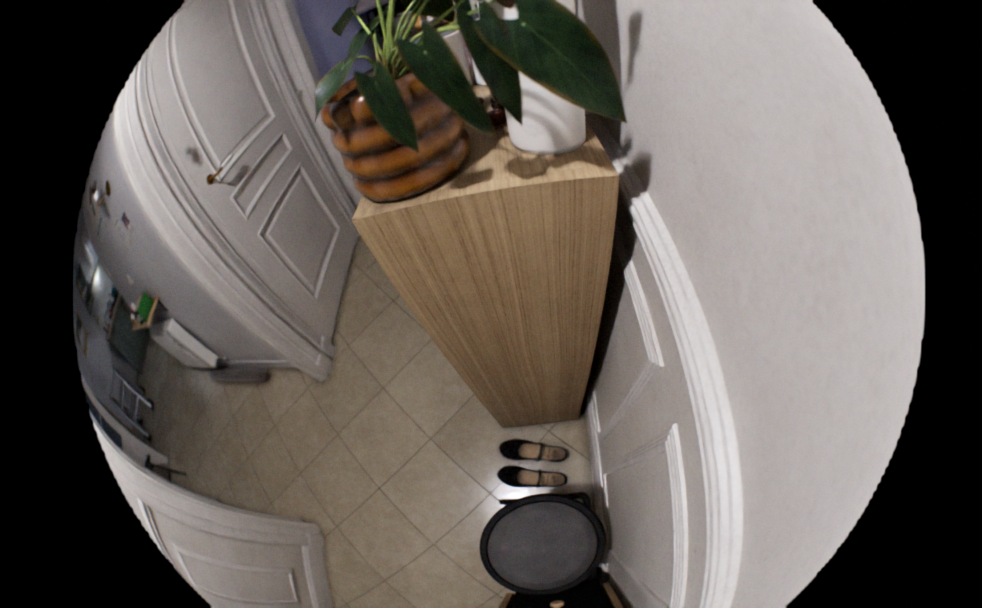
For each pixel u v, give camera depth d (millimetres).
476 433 1214
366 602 753
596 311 524
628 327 518
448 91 220
